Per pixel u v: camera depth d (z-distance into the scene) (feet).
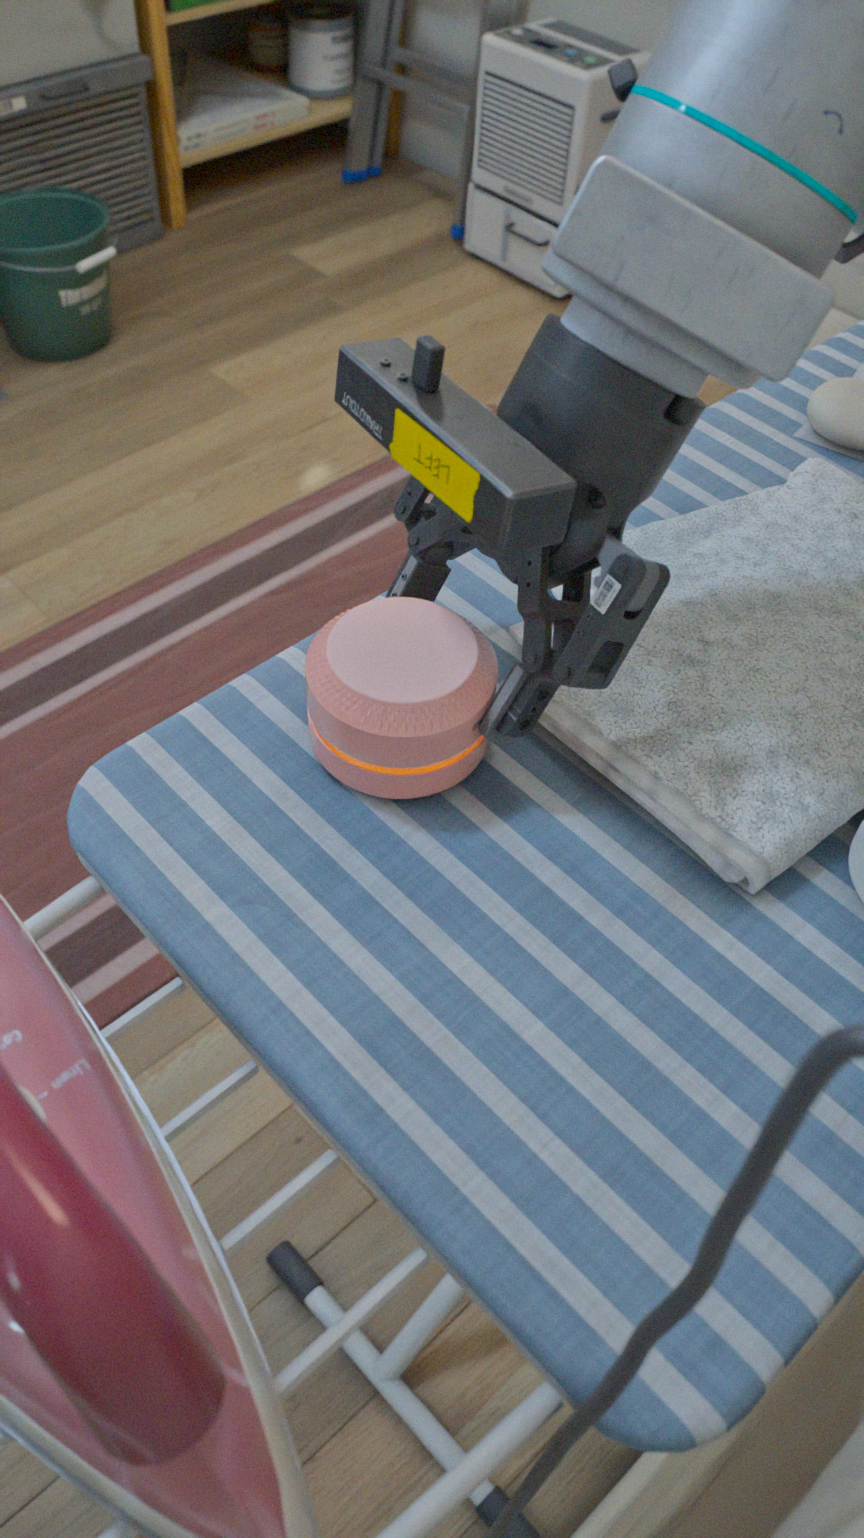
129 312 8.094
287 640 5.973
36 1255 0.874
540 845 1.660
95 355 7.709
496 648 1.918
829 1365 1.933
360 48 8.842
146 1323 0.901
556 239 1.260
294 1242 4.044
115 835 1.638
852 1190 1.350
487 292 8.487
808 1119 1.406
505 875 1.624
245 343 7.876
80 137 7.879
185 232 8.928
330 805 1.690
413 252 8.852
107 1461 1.034
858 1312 2.137
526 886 1.613
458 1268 1.292
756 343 1.278
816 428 2.323
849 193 1.287
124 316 8.056
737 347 1.282
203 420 7.257
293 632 6.014
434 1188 1.333
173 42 9.902
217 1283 1.197
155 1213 1.147
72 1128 1.150
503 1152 1.365
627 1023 1.482
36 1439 1.113
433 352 1.381
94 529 6.521
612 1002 1.501
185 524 6.579
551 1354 1.227
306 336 7.967
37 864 5.008
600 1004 1.498
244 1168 4.209
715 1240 0.873
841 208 1.297
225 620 6.051
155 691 5.702
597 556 1.518
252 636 5.982
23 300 7.234
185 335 7.916
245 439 7.140
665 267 1.256
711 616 1.830
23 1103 0.968
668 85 1.269
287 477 6.904
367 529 6.587
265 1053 1.448
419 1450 3.631
